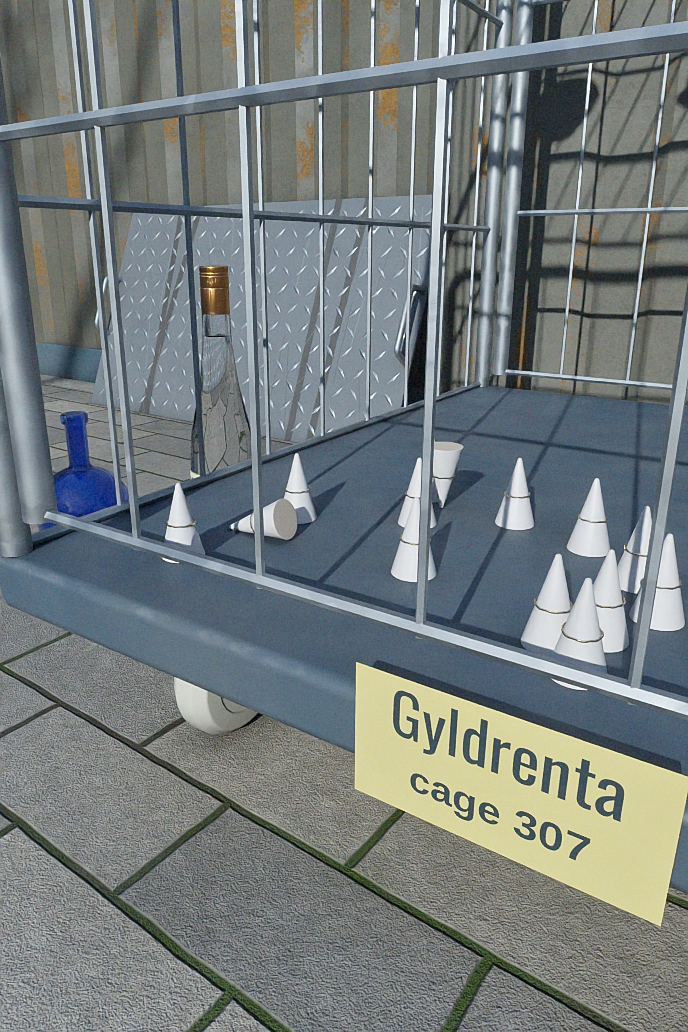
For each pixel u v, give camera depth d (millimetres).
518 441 779
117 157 1858
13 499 473
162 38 1666
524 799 301
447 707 310
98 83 341
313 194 1547
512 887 445
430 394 287
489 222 1019
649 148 1151
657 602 389
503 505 536
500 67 239
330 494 608
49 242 2135
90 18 331
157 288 1770
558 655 343
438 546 501
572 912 427
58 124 357
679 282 1160
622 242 1211
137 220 1840
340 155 1485
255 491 353
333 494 608
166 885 446
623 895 287
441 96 253
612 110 1168
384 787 343
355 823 495
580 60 226
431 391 286
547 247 1269
